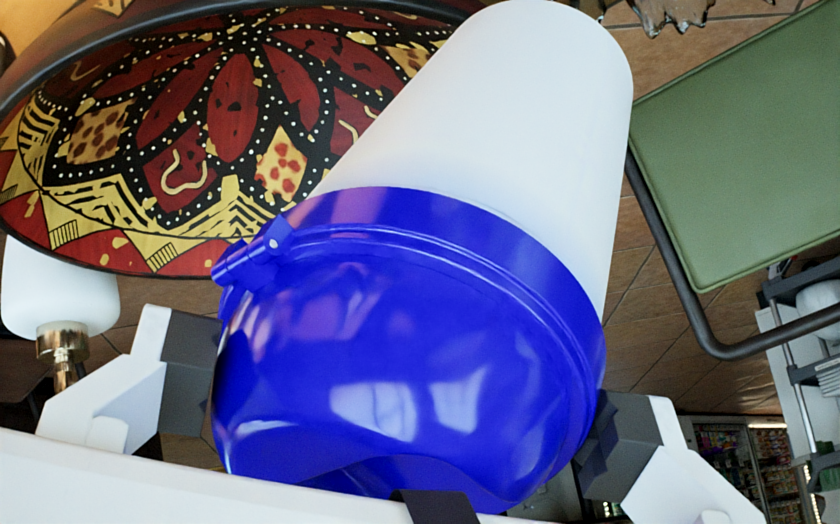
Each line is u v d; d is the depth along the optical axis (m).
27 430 3.214
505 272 0.172
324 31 0.546
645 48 2.035
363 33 0.536
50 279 0.601
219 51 0.554
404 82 0.562
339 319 0.165
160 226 0.602
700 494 0.174
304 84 0.583
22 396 2.053
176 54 0.538
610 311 3.889
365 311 0.165
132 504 0.125
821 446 3.430
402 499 0.148
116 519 0.123
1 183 0.477
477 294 0.171
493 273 0.172
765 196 0.933
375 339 0.162
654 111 1.001
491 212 0.181
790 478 7.722
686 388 5.794
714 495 0.172
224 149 0.600
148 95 0.548
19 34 0.525
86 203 0.557
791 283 3.383
